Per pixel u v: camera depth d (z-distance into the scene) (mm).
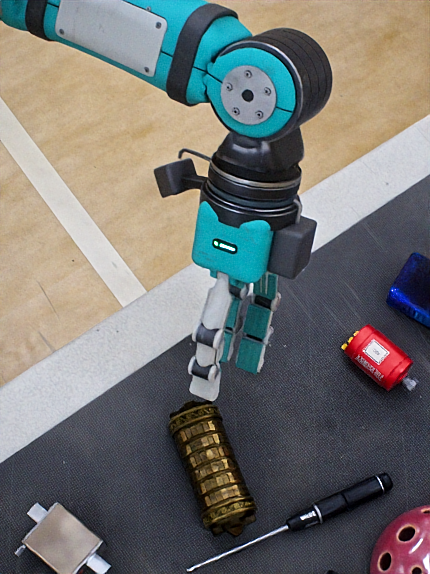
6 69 1870
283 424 840
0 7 657
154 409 840
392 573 759
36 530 764
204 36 610
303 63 605
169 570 787
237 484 779
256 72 595
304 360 864
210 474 777
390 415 848
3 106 1833
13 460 815
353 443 837
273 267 675
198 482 781
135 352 863
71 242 1727
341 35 1940
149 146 1813
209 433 790
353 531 807
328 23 1951
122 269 1710
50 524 767
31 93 1849
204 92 627
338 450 834
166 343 868
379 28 1953
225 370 857
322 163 1816
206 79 619
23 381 847
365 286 895
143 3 623
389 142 964
